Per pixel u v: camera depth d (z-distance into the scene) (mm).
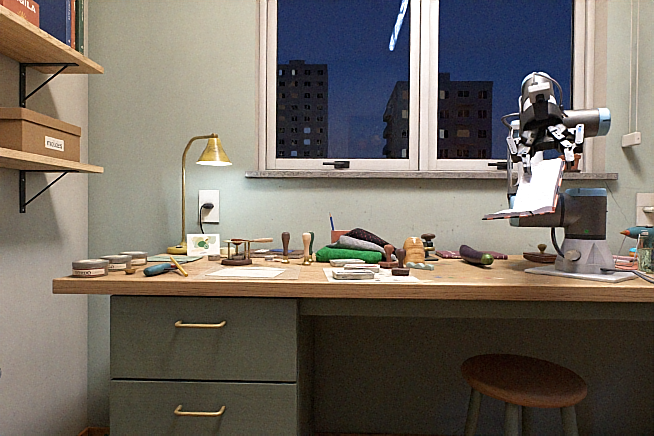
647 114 1528
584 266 994
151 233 1586
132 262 1124
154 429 918
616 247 1537
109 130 1586
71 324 1501
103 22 1583
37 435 1336
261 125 1644
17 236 1246
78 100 1530
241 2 1567
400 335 1563
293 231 1570
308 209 1568
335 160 1653
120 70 1583
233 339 911
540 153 1125
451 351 1558
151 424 918
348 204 1563
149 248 1587
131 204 1587
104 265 949
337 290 887
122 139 1585
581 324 1543
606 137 1533
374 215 1561
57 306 1426
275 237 1573
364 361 1568
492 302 924
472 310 926
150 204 1585
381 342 1565
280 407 909
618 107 1531
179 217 1582
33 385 1317
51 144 1124
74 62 1240
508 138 845
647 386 1539
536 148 815
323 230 1567
